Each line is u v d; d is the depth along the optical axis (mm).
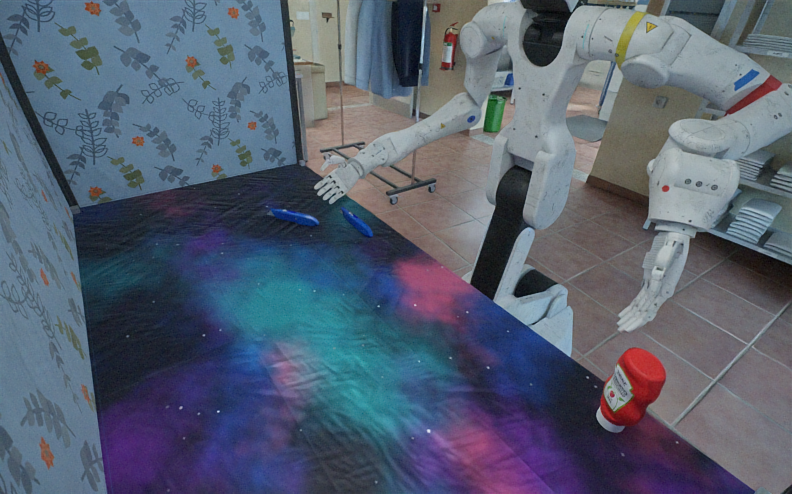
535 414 630
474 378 684
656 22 699
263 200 1211
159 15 1018
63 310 622
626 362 549
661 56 707
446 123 1236
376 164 1215
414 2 2388
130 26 991
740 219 2426
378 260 974
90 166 1074
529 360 727
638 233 2837
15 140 738
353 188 3183
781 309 2172
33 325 469
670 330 1968
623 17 723
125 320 747
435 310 830
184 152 1213
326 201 1231
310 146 3989
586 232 2799
